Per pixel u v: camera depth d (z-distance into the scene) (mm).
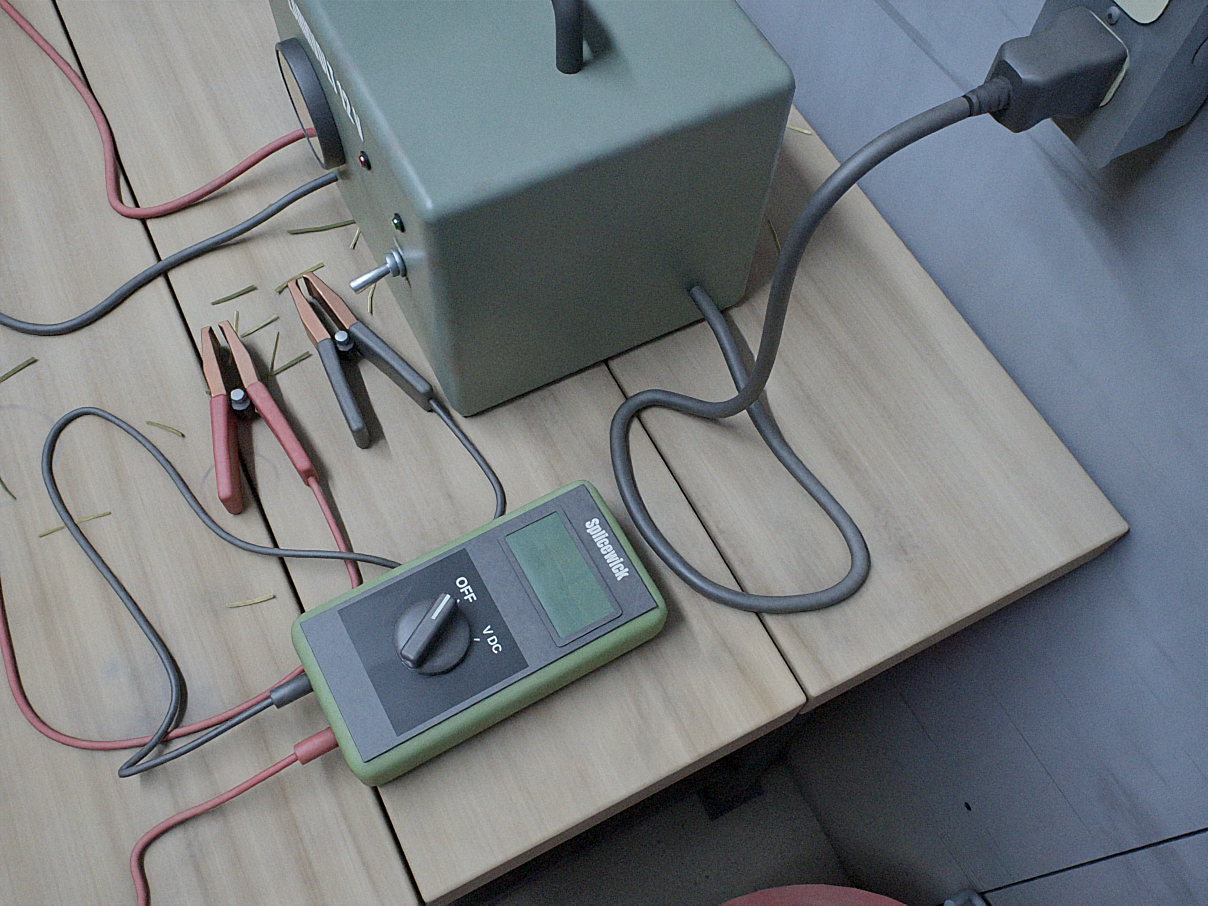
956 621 532
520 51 465
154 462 557
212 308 602
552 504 511
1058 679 686
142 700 500
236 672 508
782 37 676
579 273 506
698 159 477
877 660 520
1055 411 581
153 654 510
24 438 561
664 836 1299
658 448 576
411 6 476
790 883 1279
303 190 613
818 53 648
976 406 588
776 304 439
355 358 590
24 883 462
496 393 562
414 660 454
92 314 592
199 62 690
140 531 539
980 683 784
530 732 499
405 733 461
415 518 547
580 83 457
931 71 561
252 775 486
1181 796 618
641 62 464
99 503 545
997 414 586
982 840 892
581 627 484
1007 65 384
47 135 657
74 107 669
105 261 615
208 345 567
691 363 595
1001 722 779
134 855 465
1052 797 755
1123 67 388
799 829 1308
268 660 511
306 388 580
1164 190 456
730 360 557
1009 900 891
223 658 510
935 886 1033
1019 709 747
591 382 587
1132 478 547
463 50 464
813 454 571
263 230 629
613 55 466
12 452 557
